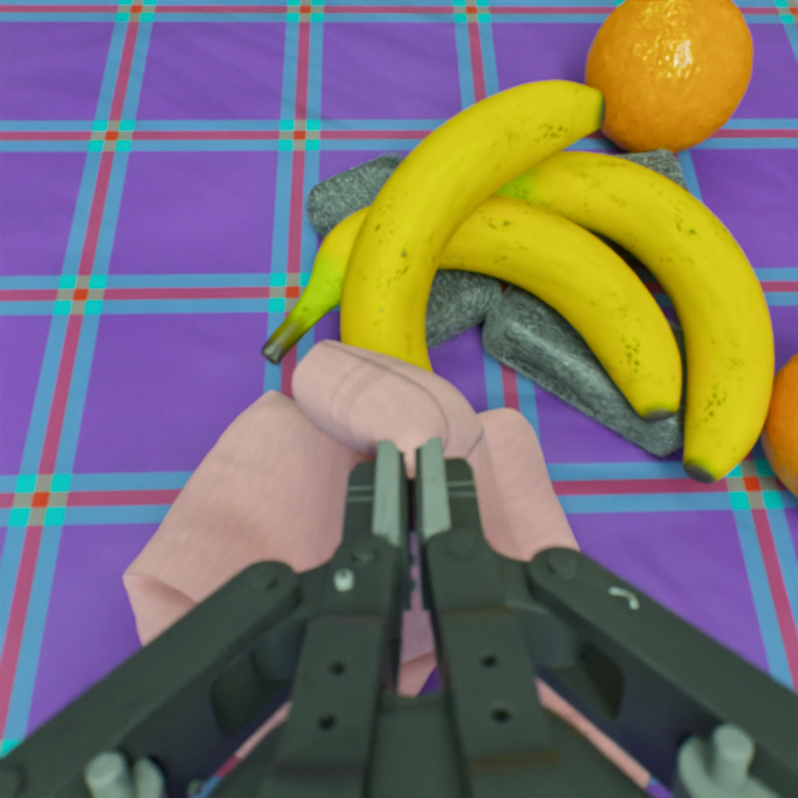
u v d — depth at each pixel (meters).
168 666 0.111
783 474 0.275
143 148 0.373
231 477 0.285
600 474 0.303
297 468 0.284
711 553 0.290
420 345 0.275
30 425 0.305
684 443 0.279
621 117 0.341
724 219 0.364
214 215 0.356
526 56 0.410
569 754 0.096
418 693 0.264
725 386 0.268
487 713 0.095
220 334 0.327
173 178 0.365
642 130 0.341
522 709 0.095
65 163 0.367
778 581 0.286
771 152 0.384
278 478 0.286
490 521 0.242
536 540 0.271
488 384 0.320
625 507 0.297
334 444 0.268
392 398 0.180
